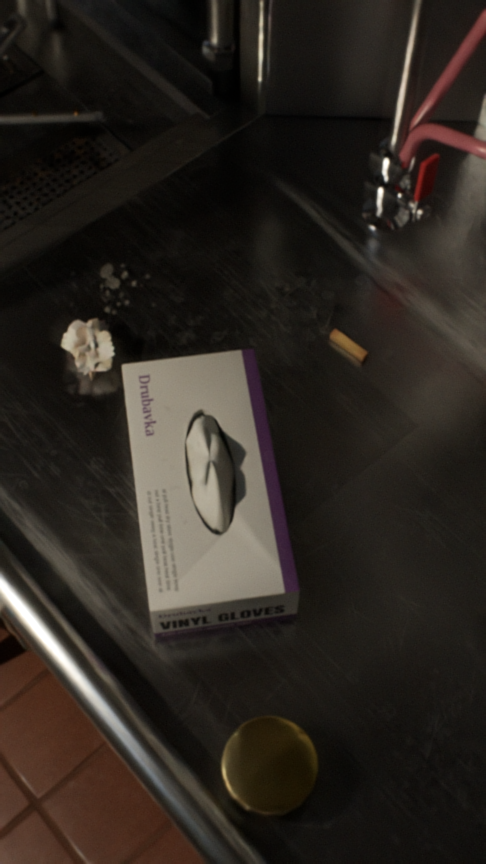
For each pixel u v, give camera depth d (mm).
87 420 1079
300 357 1117
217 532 957
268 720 899
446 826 891
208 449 965
